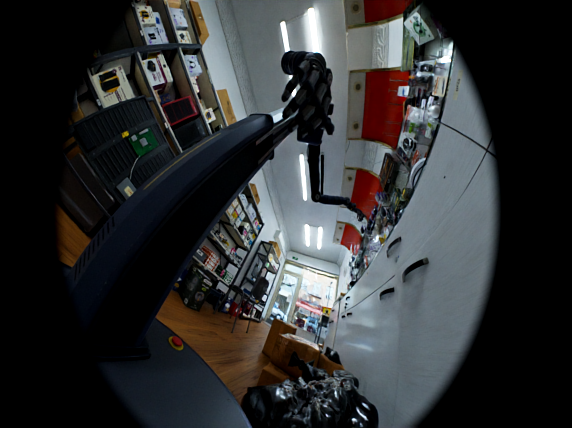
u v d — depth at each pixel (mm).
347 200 909
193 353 211
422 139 535
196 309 1035
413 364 140
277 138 483
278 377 513
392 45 638
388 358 258
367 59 1018
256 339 1482
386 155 1056
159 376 93
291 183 3186
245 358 795
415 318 200
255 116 365
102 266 64
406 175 788
